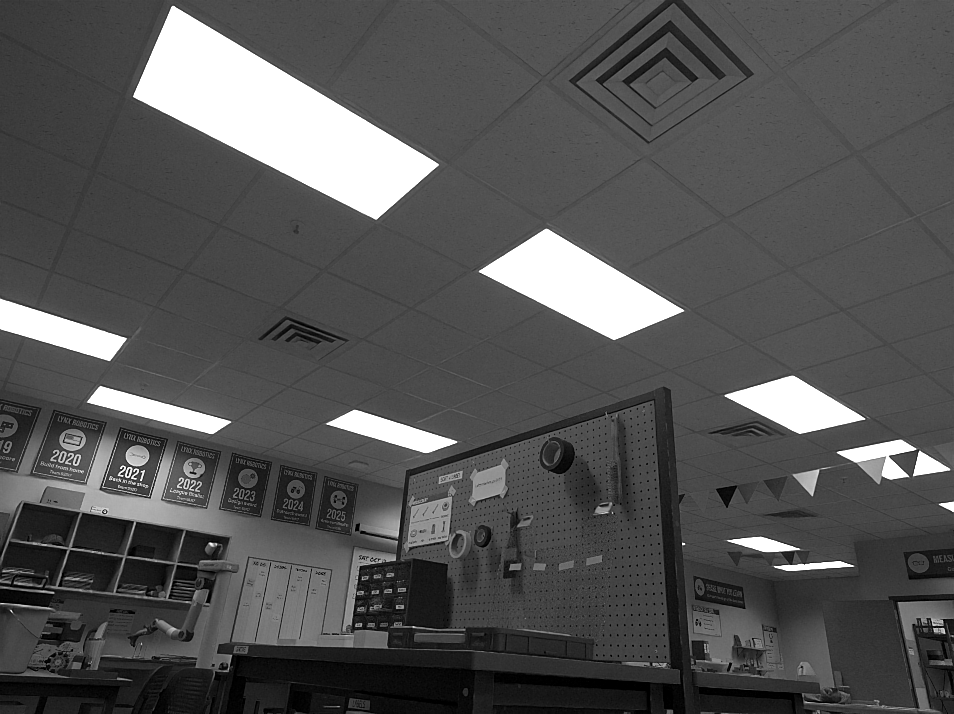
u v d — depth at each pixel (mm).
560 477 2144
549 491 2162
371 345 4618
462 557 2333
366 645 1681
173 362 5100
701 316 3977
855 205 3002
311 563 7219
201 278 3933
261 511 7038
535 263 3567
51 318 4526
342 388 5370
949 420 5199
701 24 2230
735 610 12042
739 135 2666
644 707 1538
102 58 2513
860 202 2982
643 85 2435
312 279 3865
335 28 2332
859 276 3504
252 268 3801
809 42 2268
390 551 7887
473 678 1262
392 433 6301
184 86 2604
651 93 2465
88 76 2594
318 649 1682
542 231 3300
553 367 4755
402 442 6533
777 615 12891
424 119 2692
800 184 2901
